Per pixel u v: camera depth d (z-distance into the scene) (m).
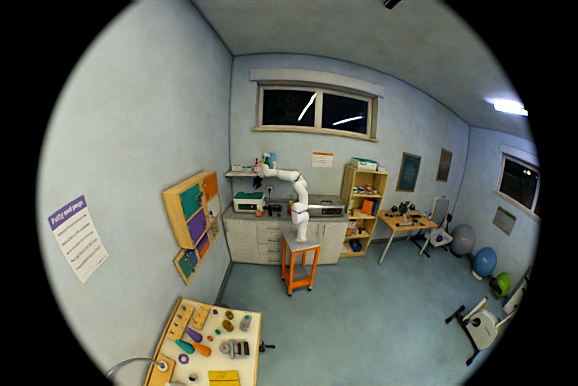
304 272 1.724
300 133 1.926
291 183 2.207
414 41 0.555
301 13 0.643
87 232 0.217
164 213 0.789
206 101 1.144
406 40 0.605
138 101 0.414
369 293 1.663
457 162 2.007
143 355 0.258
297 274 1.693
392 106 1.711
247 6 0.512
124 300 0.334
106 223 0.333
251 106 1.756
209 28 0.676
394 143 1.953
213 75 1.118
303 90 1.825
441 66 0.659
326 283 1.899
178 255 0.892
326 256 2.124
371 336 1.081
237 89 1.641
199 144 1.186
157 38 0.289
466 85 0.611
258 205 1.876
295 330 1.263
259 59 1.466
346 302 1.580
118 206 0.413
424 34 0.381
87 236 0.214
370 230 2.225
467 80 0.517
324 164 2.100
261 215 1.881
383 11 0.369
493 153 1.045
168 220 0.829
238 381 0.375
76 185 0.164
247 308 1.490
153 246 0.658
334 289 1.793
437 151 1.952
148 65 0.358
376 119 1.839
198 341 0.542
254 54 1.425
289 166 2.107
